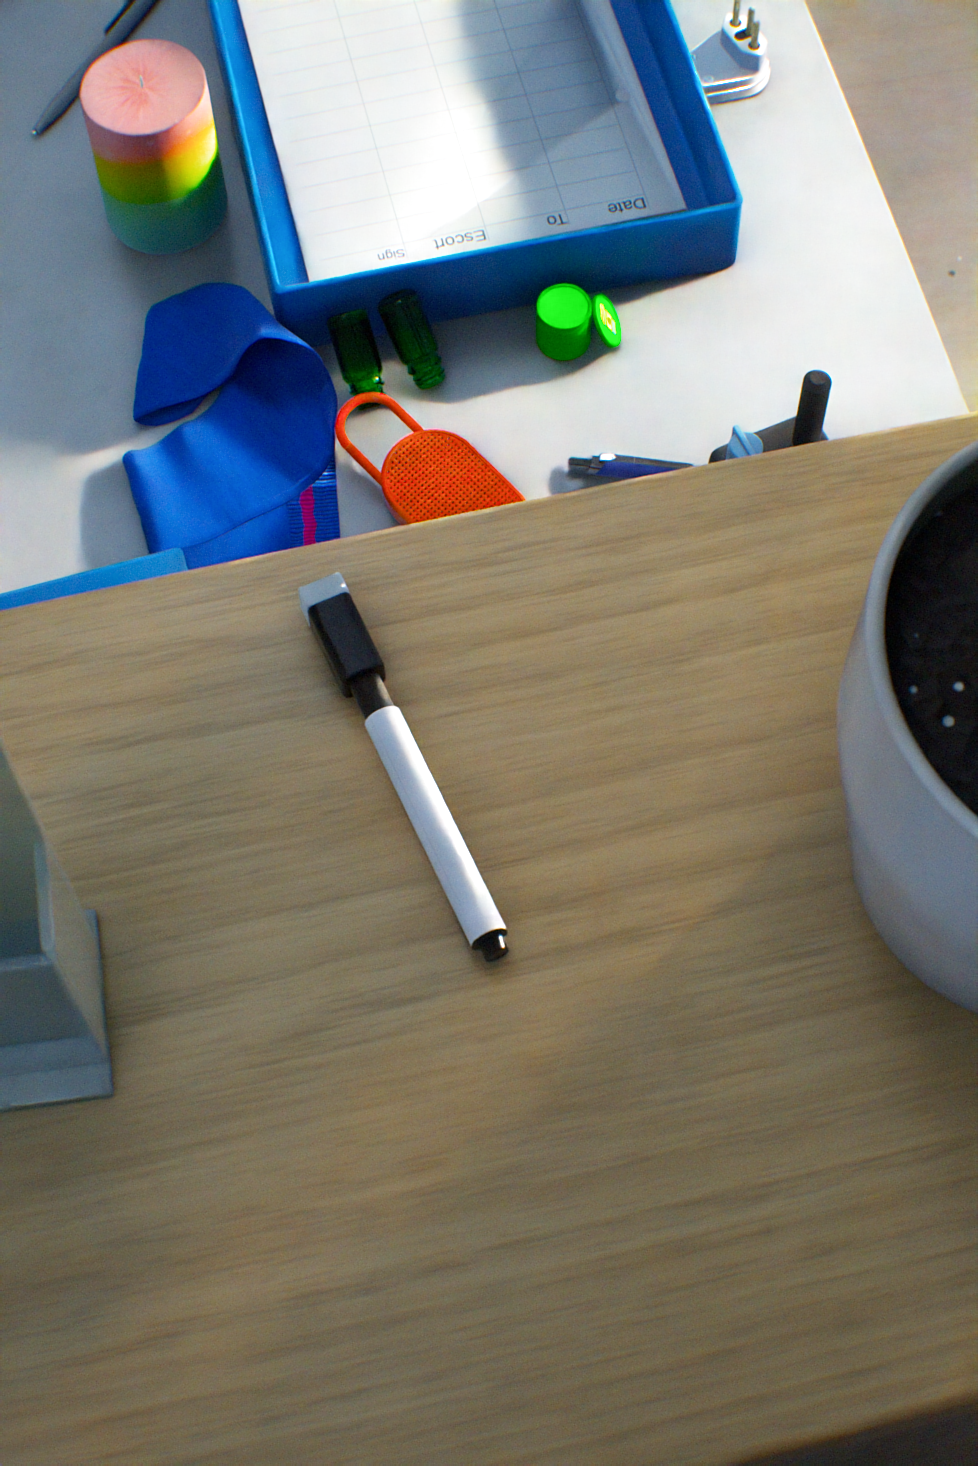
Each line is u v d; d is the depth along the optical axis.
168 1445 0.634
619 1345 0.645
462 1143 0.672
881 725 0.584
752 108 1.269
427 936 0.700
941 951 0.638
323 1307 0.651
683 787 0.720
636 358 1.197
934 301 2.110
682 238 1.186
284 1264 0.657
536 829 0.714
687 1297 0.651
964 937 0.611
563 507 0.764
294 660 0.740
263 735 0.729
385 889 0.706
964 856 0.577
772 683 0.735
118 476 1.170
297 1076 0.681
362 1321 0.649
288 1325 0.649
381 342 1.203
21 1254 0.658
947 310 2.105
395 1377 0.642
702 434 1.176
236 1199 0.665
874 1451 1.294
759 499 0.764
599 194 1.235
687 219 1.172
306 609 0.735
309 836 0.714
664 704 0.732
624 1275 0.654
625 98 1.265
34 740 0.729
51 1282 0.655
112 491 1.166
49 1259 0.658
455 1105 0.677
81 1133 0.674
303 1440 0.635
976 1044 0.682
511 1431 0.635
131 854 0.712
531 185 1.238
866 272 1.220
